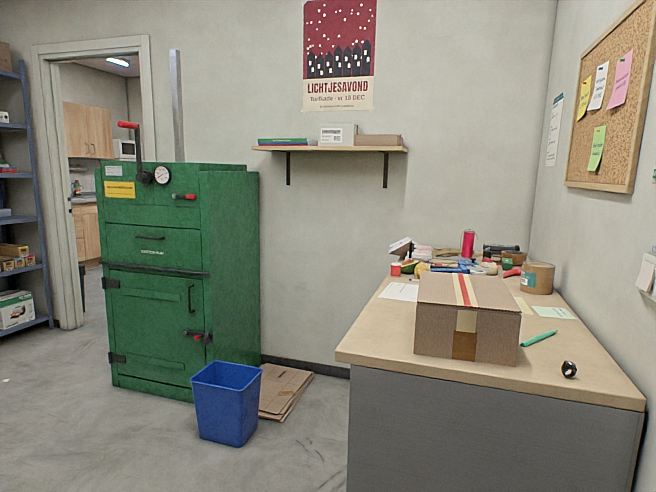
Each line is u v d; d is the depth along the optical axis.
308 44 2.330
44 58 2.916
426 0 2.108
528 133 2.073
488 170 2.160
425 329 0.927
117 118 6.132
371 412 0.955
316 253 2.544
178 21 2.553
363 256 2.454
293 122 2.440
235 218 2.315
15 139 3.141
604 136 1.121
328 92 2.344
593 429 0.812
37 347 2.984
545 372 0.869
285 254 2.611
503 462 0.880
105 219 2.270
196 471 1.796
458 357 0.919
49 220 3.182
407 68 2.193
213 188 2.083
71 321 3.317
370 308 1.253
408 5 2.138
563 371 0.844
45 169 3.086
